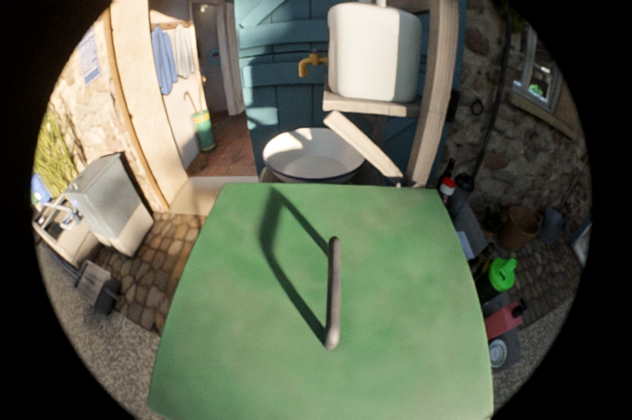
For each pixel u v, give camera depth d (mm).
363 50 308
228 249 285
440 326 186
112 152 1149
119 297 883
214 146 2278
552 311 593
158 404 101
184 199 1657
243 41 652
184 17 1282
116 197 1001
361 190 374
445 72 254
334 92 406
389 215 327
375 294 232
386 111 362
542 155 864
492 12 400
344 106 365
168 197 1590
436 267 250
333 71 367
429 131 337
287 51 694
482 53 584
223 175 1895
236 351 179
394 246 283
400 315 207
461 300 206
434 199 352
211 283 243
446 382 130
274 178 651
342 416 122
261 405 132
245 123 2855
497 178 1081
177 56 1374
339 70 352
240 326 203
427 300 216
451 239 282
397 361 165
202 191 1729
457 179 657
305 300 231
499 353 315
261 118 923
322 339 194
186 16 1303
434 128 331
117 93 790
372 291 235
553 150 777
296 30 613
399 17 247
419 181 417
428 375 143
